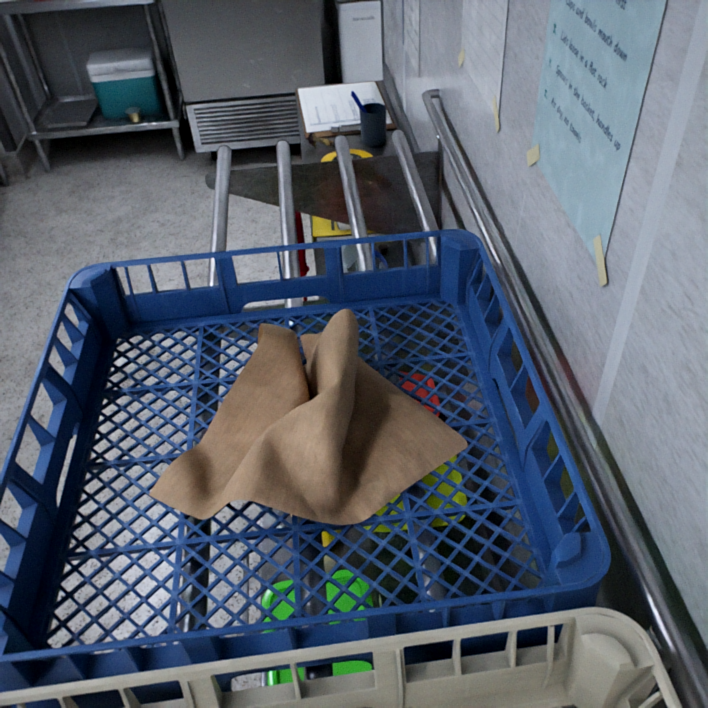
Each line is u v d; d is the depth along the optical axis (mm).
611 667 474
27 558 610
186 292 874
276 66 3565
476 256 849
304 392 746
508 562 1148
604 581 719
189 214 3612
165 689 552
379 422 746
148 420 777
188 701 493
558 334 774
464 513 673
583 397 720
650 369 562
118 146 4230
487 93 944
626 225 576
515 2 791
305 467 663
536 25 732
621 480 646
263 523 1202
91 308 841
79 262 3332
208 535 693
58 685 478
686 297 494
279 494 638
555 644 533
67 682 529
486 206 1026
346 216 1383
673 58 476
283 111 3744
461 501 1088
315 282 884
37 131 3866
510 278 832
